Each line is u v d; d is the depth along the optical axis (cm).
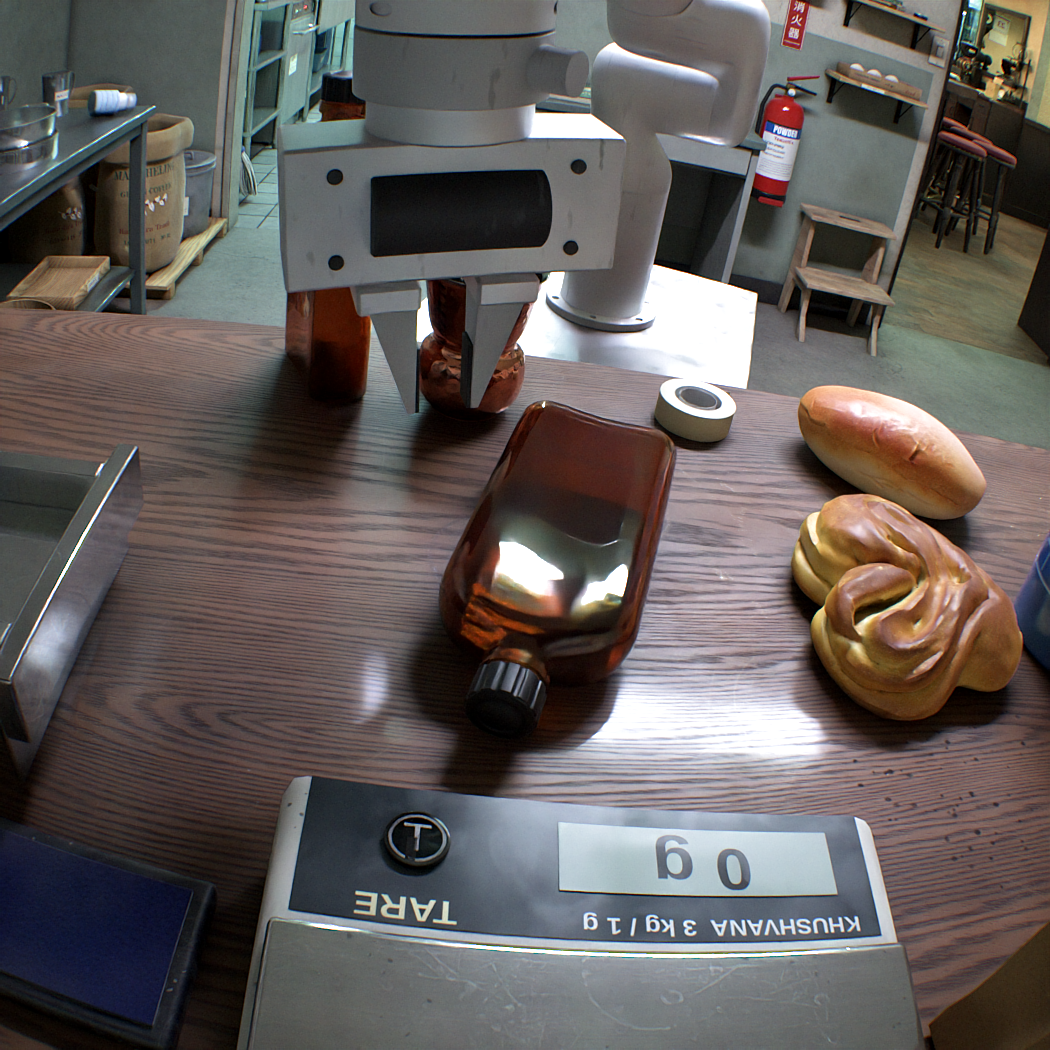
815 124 297.5
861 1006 24.6
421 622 44.9
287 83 420.5
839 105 292.2
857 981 25.4
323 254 33.2
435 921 26.8
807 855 30.5
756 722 42.6
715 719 42.4
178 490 50.3
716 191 301.9
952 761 41.7
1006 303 425.0
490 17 27.4
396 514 51.5
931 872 36.0
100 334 63.9
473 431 59.6
